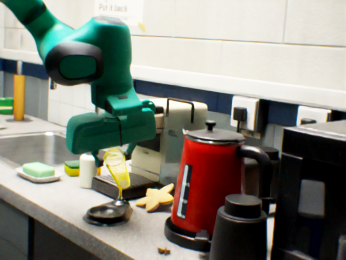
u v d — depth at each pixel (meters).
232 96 1.529
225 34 1.534
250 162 1.213
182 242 1.006
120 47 1.003
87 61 0.979
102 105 1.038
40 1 1.033
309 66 1.331
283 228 0.869
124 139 1.116
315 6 1.306
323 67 1.301
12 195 1.302
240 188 1.018
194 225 1.002
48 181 1.383
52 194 1.285
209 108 1.602
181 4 1.664
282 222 0.870
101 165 1.122
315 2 1.305
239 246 0.857
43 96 2.369
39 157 2.046
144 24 1.806
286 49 1.379
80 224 1.094
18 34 2.512
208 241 0.988
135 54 1.854
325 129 0.851
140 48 1.831
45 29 1.058
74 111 2.164
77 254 1.458
